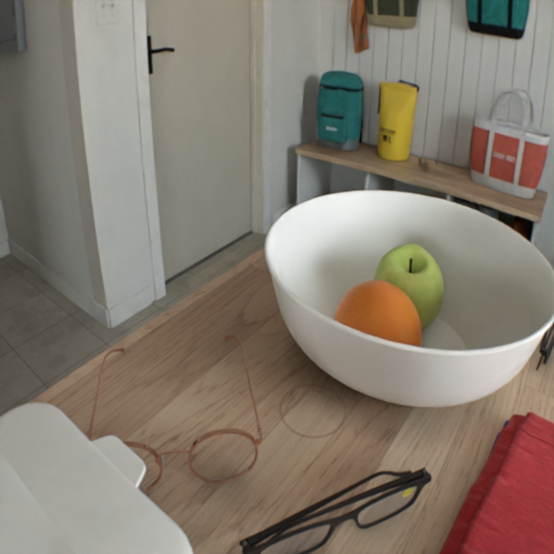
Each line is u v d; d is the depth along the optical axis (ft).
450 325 1.488
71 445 0.732
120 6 5.567
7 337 6.559
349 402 1.228
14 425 0.756
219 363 1.351
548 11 6.627
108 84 5.778
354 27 8.839
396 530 0.911
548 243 8.015
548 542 0.803
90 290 6.926
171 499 0.967
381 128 8.648
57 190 6.635
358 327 1.184
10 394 5.565
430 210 1.617
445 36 7.953
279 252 1.387
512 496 0.908
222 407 1.205
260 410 1.200
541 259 1.252
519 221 7.445
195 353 1.386
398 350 0.924
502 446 1.050
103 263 6.479
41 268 7.909
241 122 8.615
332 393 1.256
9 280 7.964
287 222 1.453
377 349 0.947
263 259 1.886
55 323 6.914
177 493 0.981
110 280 6.662
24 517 0.604
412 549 0.872
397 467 1.048
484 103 7.933
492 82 7.708
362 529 0.916
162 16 6.463
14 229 8.381
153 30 6.406
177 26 6.751
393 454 1.081
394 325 1.164
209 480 0.999
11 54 6.407
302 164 9.455
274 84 8.742
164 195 7.483
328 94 8.884
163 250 7.776
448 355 0.895
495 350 0.899
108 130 5.980
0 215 8.500
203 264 8.566
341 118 8.795
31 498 0.633
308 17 9.084
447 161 8.764
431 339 1.437
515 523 0.852
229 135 8.432
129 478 0.700
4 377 5.822
